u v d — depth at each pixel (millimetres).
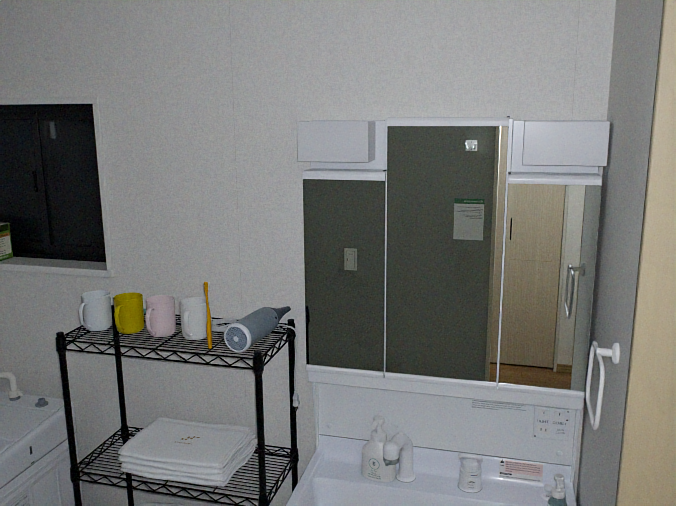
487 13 1651
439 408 1890
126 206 2042
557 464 1834
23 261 2229
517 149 1664
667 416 1159
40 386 2286
